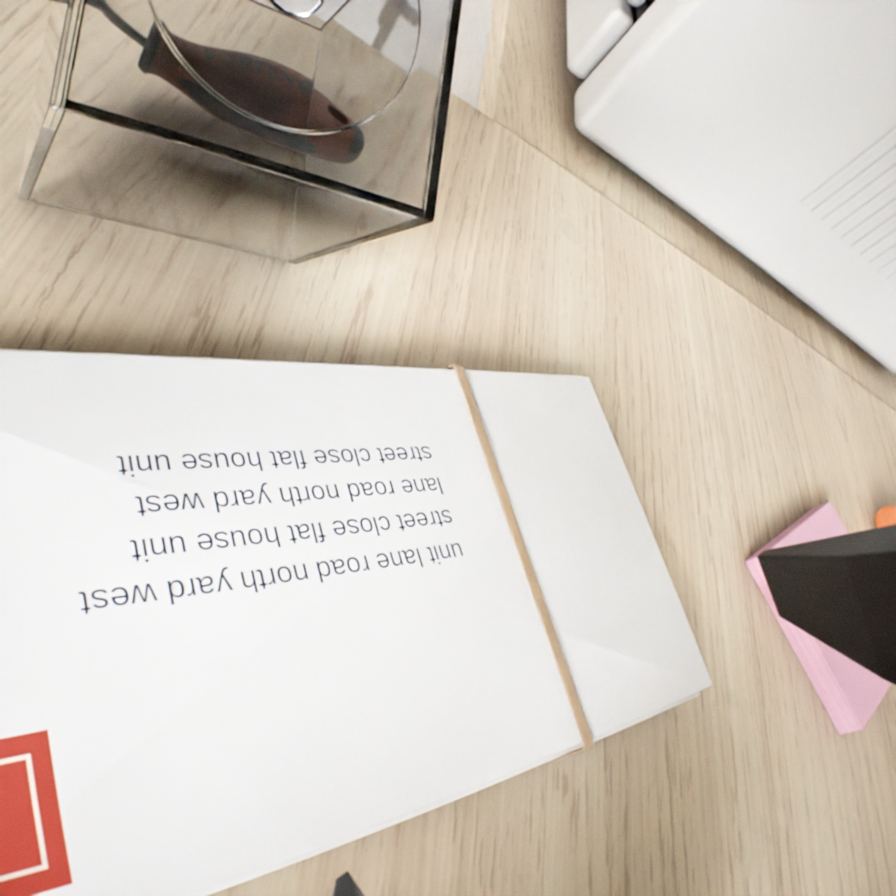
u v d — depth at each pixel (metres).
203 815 0.129
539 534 0.211
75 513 0.141
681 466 0.293
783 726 0.255
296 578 0.162
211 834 0.128
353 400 0.195
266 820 0.135
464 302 0.262
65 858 0.114
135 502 0.149
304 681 0.152
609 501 0.236
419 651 0.171
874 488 0.394
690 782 0.217
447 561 0.188
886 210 0.455
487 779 0.165
